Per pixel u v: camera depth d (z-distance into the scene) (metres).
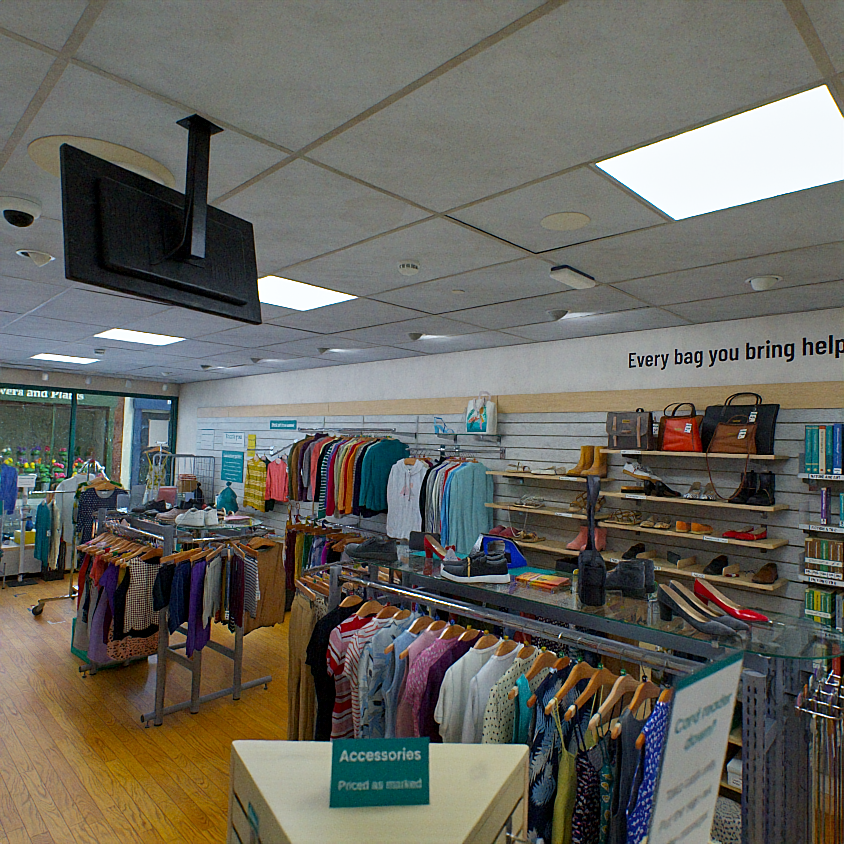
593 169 1.766
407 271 2.719
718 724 0.761
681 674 2.013
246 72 1.359
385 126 1.569
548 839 1.943
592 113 1.473
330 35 1.224
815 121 1.473
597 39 1.207
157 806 3.048
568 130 1.556
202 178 1.581
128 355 6.408
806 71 1.285
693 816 0.753
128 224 1.474
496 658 2.141
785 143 1.582
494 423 4.793
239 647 4.319
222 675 4.746
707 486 3.675
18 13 1.192
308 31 1.215
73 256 1.366
